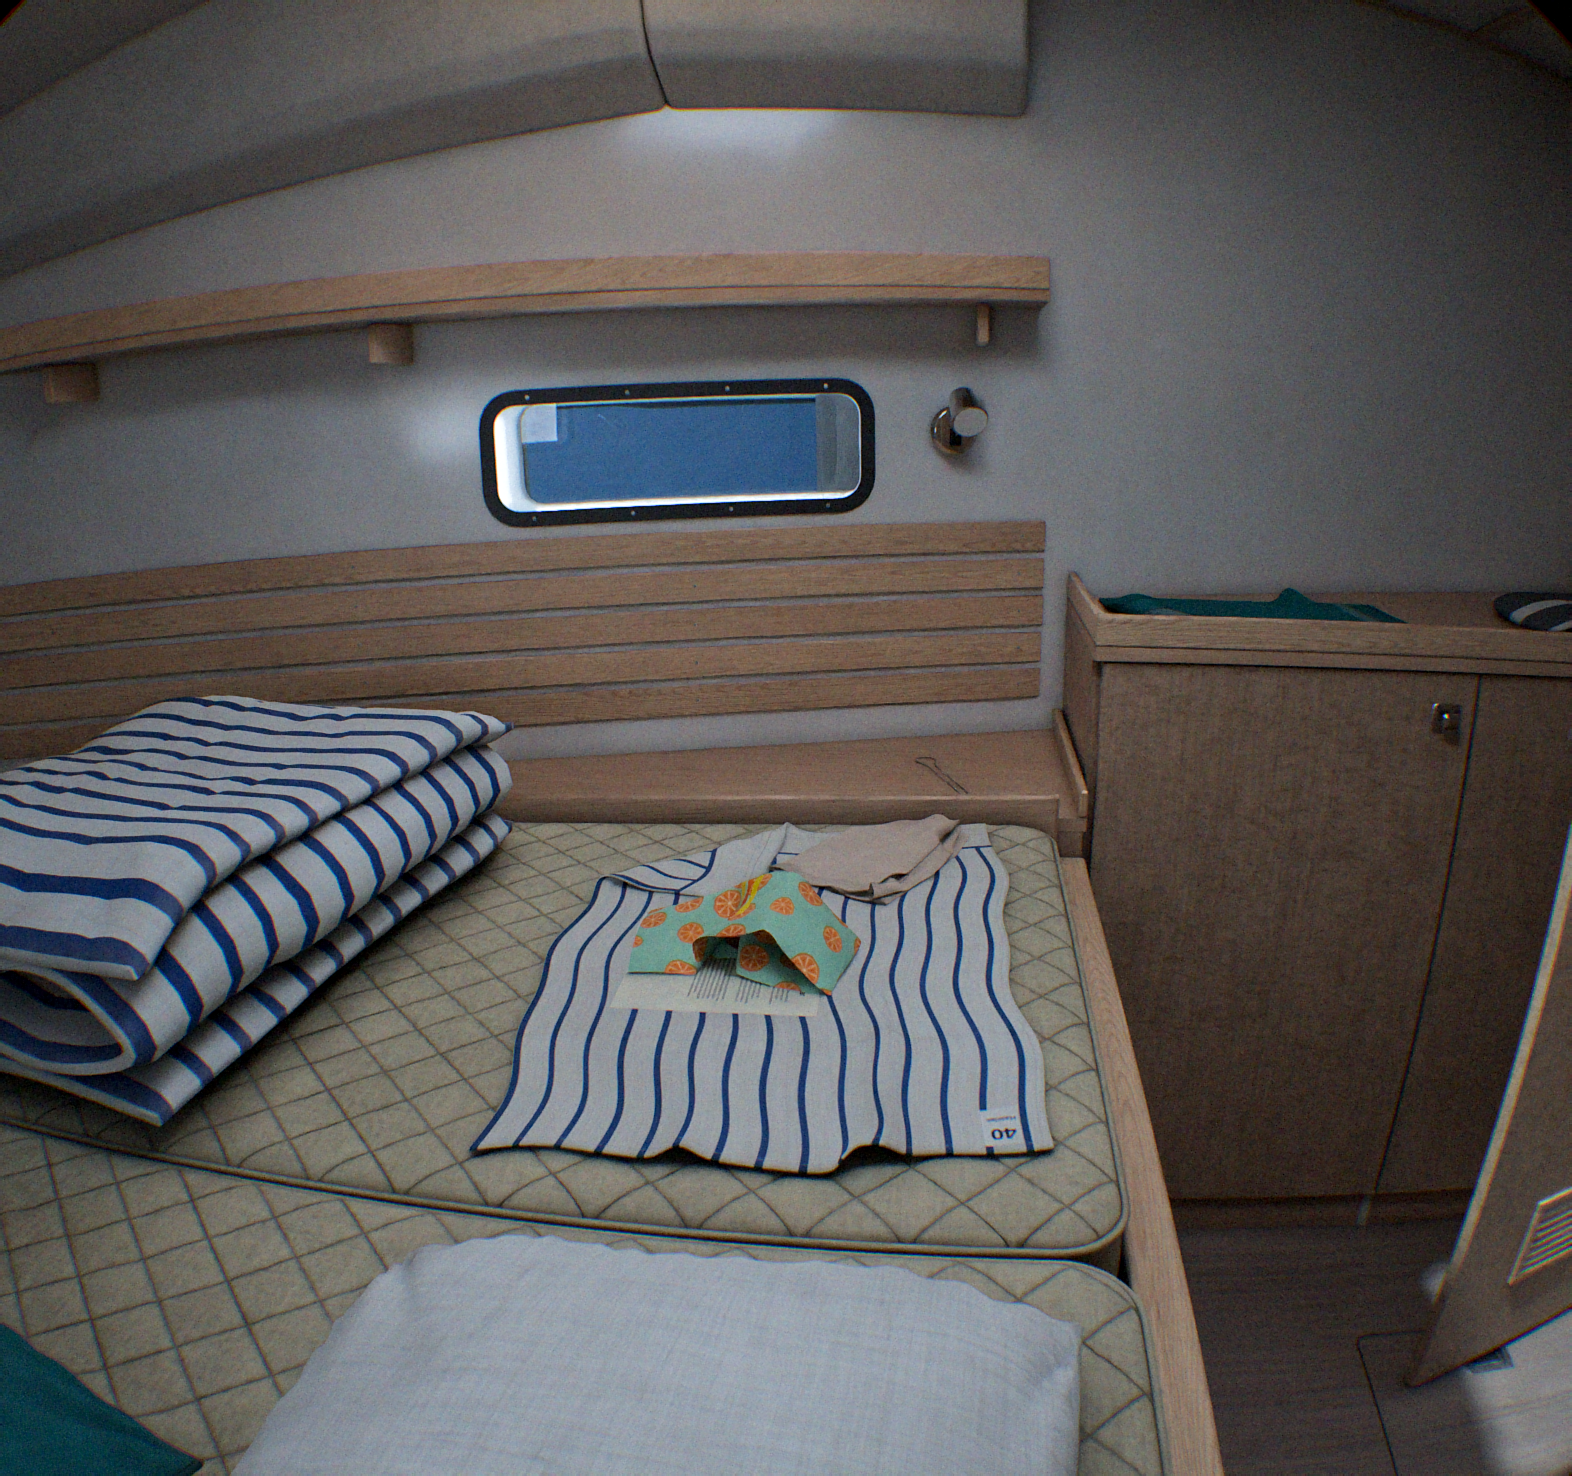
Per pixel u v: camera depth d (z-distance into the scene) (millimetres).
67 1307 606
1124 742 1436
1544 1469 1070
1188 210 1557
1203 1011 1537
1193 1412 611
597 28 1280
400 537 1576
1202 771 1433
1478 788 1384
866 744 1722
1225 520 1712
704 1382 430
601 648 1661
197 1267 659
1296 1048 1536
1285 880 1462
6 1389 427
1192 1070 1568
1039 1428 448
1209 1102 1581
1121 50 1472
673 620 1653
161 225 1394
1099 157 1521
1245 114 1517
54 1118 811
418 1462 378
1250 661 1373
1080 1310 630
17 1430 404
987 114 1482
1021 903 1165
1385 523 1745
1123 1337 611
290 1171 776
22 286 1384
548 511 1586
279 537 1553
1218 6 1459
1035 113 1492
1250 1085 1563
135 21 1101
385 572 1581
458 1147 797
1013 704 1763
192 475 1509
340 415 1513
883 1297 512
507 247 1473
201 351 1458
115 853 808
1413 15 1468
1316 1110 1562
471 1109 841
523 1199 753
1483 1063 1503
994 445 1636
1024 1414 455
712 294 1388
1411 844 1421
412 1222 719
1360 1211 1626
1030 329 1590
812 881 1212
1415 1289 1479
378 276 1330
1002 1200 731
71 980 748
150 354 1448
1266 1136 1586
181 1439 520
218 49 1190
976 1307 518
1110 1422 549
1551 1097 1153
